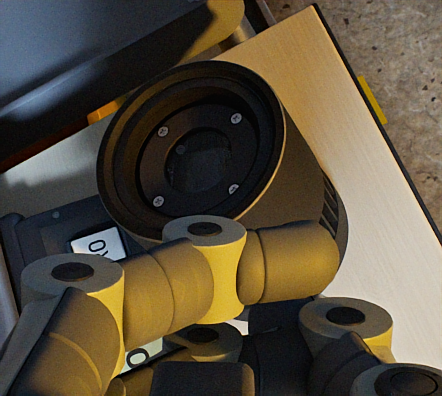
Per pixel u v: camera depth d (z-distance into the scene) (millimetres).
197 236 247
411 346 401
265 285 250
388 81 1536
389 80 1536
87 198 469
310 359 263
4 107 614
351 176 445
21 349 196
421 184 1438
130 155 390
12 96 647
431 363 395
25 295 218
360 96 463
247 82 379
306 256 252
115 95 631
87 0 660
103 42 637
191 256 239
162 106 394
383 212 432
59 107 624
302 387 264
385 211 431
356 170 446
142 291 227
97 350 201
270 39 497
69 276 220
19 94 646
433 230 420
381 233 428
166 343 258
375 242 427
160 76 396
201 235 247
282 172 360
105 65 607
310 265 252
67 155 514
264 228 254
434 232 420
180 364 141
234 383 136
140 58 611
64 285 217
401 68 1537
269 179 355
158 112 395
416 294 410
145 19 632
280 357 261
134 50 604
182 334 263
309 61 482
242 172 373
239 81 382
